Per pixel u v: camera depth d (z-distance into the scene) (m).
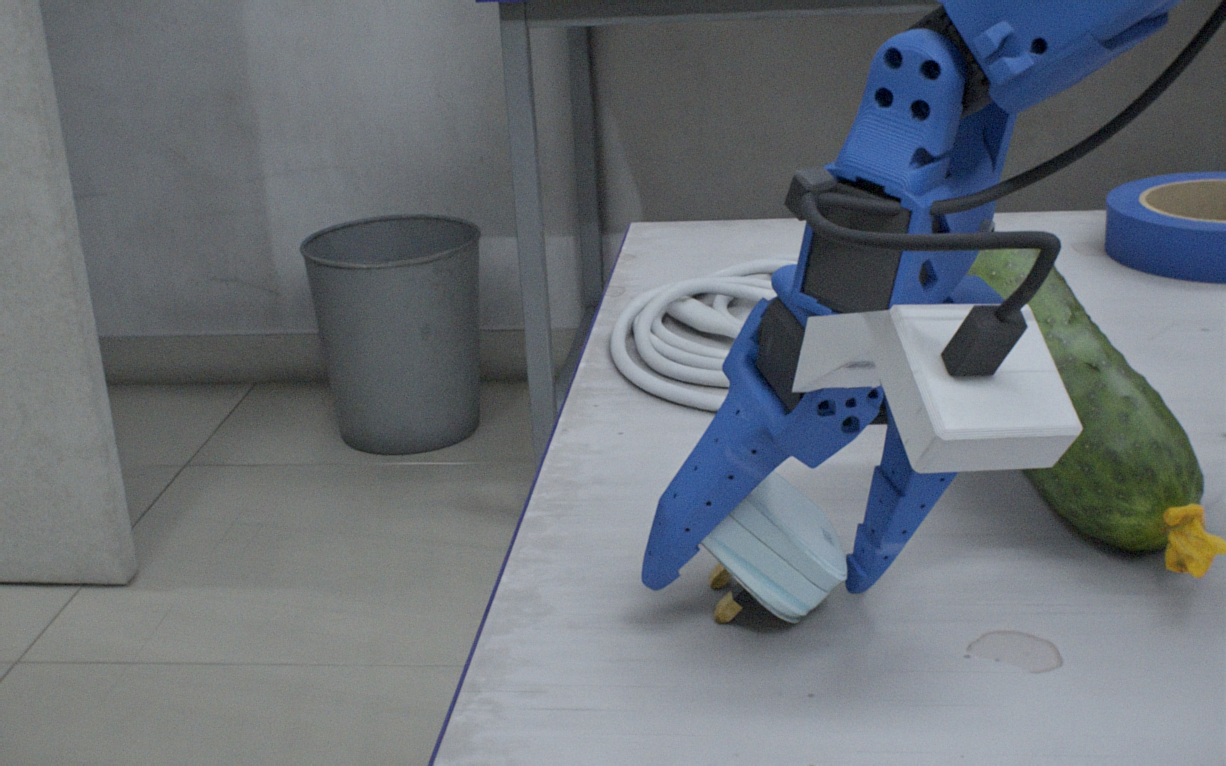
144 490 2.539
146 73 2.778
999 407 0.361
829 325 0.413
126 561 2.227
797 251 0.858
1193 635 0.477
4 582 2.273
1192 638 0.475
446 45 2.705
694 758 0.434
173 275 2.902
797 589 0.484
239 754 1.840
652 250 0.874
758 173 2.723
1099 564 0.520
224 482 2.551
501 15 2.065
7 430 2.170
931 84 0.401
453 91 2.731
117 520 2.201
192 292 2.910
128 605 2.189
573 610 0.512
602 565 0.539
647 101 2.701
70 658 2.065
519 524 0.572
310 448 2.659
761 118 2.690
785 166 2.714
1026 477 0.584
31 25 1.978
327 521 2.397
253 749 1.848
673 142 2.720
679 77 2.682
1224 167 2.636
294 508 2.446
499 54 2.701
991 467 0.368
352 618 2.120
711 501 0.463
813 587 0.484
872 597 0.509
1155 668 0.462
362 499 2.462
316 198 2.823
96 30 2.762
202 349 2.942
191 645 2.078
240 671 2.010
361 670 1.996
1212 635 0.476
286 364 2.934
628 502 0.583
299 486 2.520
